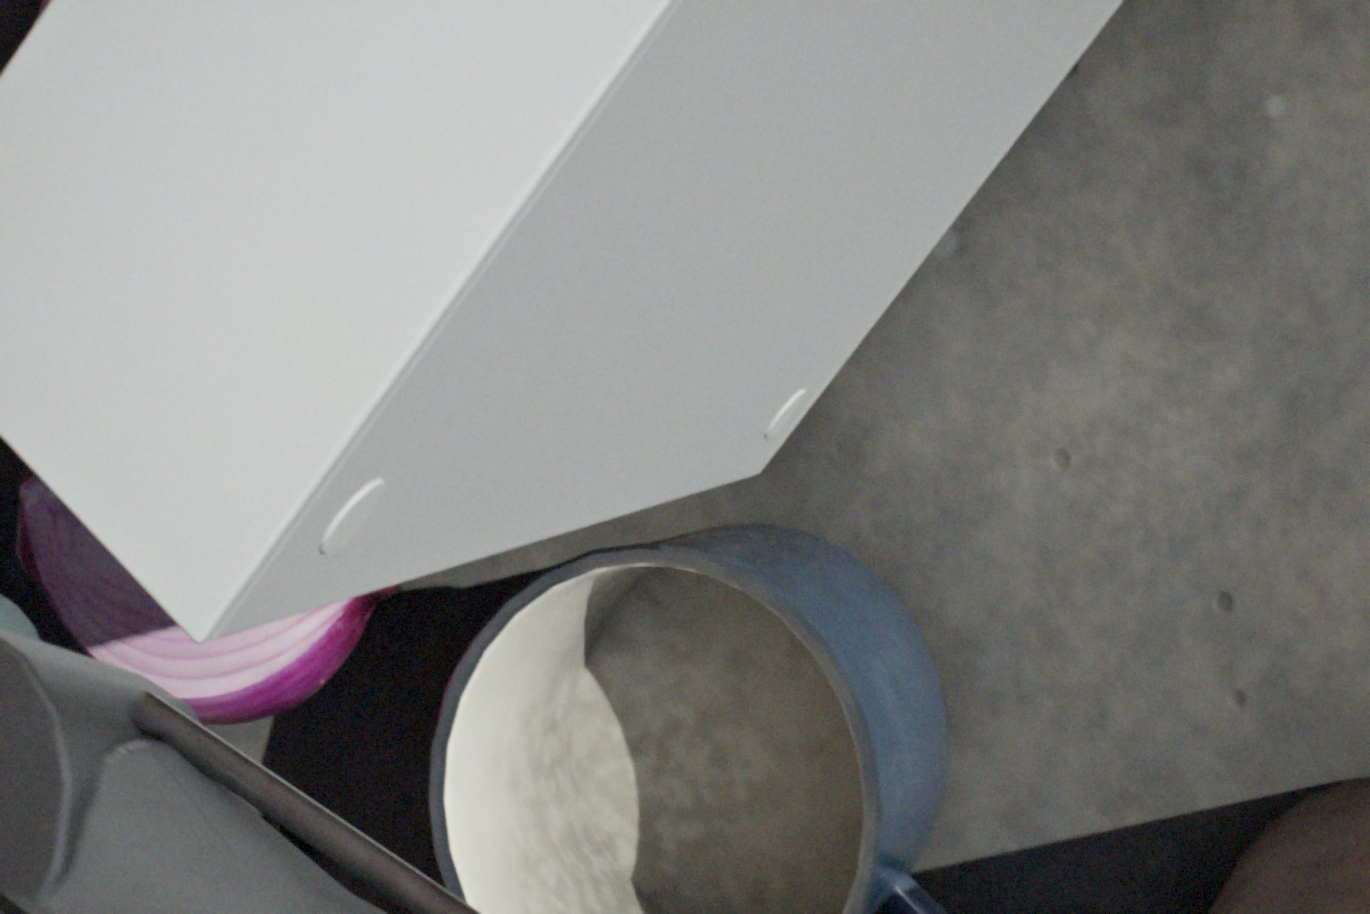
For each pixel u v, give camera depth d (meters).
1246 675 0.620
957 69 0.527
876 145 0.515
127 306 0.382
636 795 0.652
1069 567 0.629
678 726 0.648
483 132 0.368
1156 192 0.620
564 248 0.397
